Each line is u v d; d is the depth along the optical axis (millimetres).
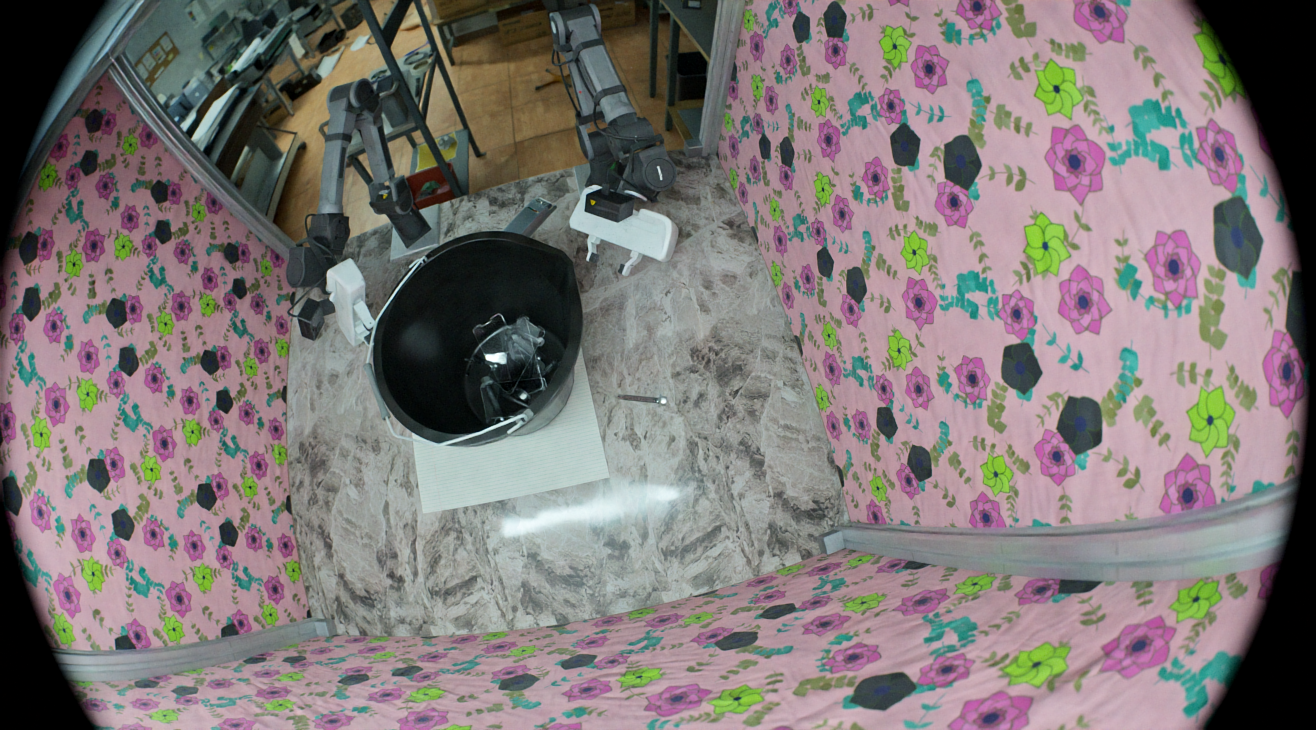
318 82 2595
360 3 646
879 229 476
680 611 610
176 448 386
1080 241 193
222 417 536
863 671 259
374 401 782
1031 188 228
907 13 265
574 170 945
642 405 792
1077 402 227
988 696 144
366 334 654
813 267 684
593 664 444
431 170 1679
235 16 2213
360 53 2750
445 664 477
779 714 241
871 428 609
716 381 808
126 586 163
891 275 480
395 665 461
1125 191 131
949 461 428
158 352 365
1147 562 114
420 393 607
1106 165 140
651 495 743
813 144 559
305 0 2119
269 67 1870
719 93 793
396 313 572
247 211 612
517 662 480
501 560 700
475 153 2098
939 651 231
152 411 336
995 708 129
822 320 701
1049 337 253
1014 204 255
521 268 649
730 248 898
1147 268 130
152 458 317
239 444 575
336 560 675
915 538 461
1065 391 241
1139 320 148
